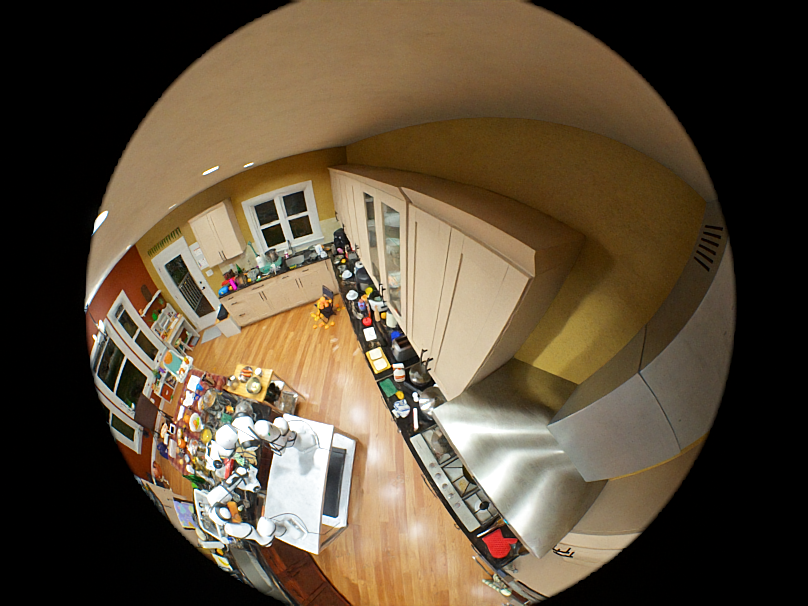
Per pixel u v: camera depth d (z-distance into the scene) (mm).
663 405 107
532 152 438
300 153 2144
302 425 1207
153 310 1453
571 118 218
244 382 1428
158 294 1639
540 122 344
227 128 215
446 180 856
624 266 316
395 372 1464
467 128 606
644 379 168
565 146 327
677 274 149
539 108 251
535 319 612
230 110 136
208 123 124
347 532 1002
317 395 2249
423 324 990
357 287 2292
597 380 381
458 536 996
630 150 151
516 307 415
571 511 224
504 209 469
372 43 89
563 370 605
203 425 926
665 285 195
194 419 991
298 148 1408
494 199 558
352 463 1575
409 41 90
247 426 606
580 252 444
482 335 553
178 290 2035
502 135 495
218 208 1725
